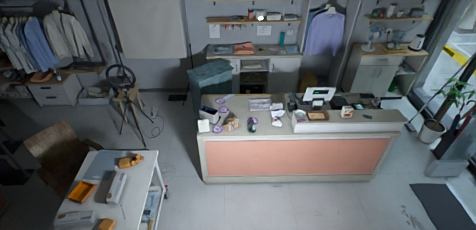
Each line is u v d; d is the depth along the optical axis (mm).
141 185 2364
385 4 3884
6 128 4131
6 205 3094
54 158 3141
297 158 2992
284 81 4286
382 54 3981
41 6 3844
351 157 2992
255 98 3186
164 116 4312
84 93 4666
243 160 3004
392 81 4631
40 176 3146
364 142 2833
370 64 4093
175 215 3010
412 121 4165
